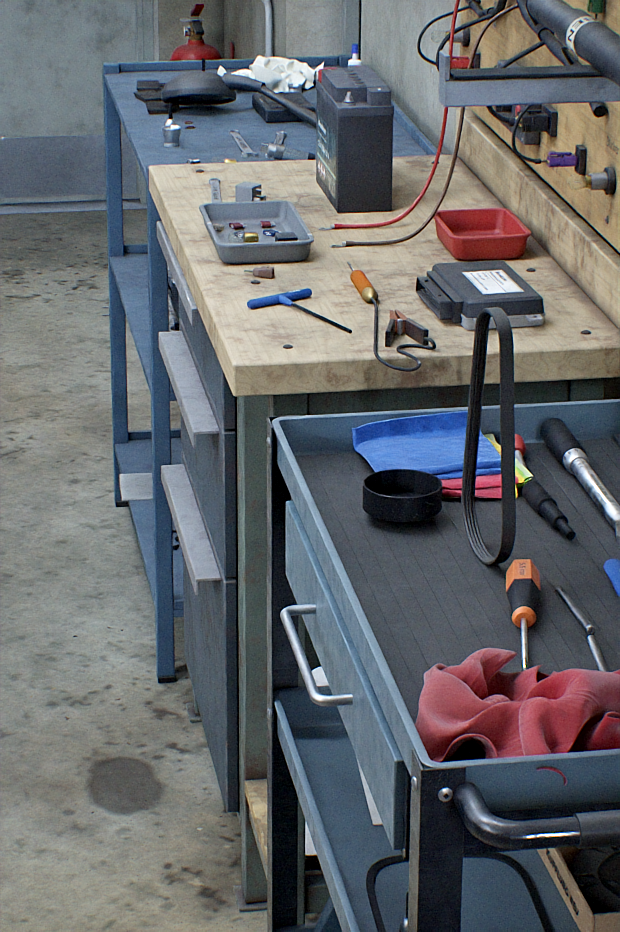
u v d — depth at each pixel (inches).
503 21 126.27
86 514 179.37
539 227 122.20
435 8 150.20
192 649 140.77
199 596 135.31
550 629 86.33
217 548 125.22
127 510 180.15
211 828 135.71
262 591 121.22
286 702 107.06
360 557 92.37
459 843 74.13
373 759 81.74
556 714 75.17
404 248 121.81
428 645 85.03
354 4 208.67
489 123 130.61
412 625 86.52
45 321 223.64
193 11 241.96
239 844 134.05
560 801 74.50
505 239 119.21
